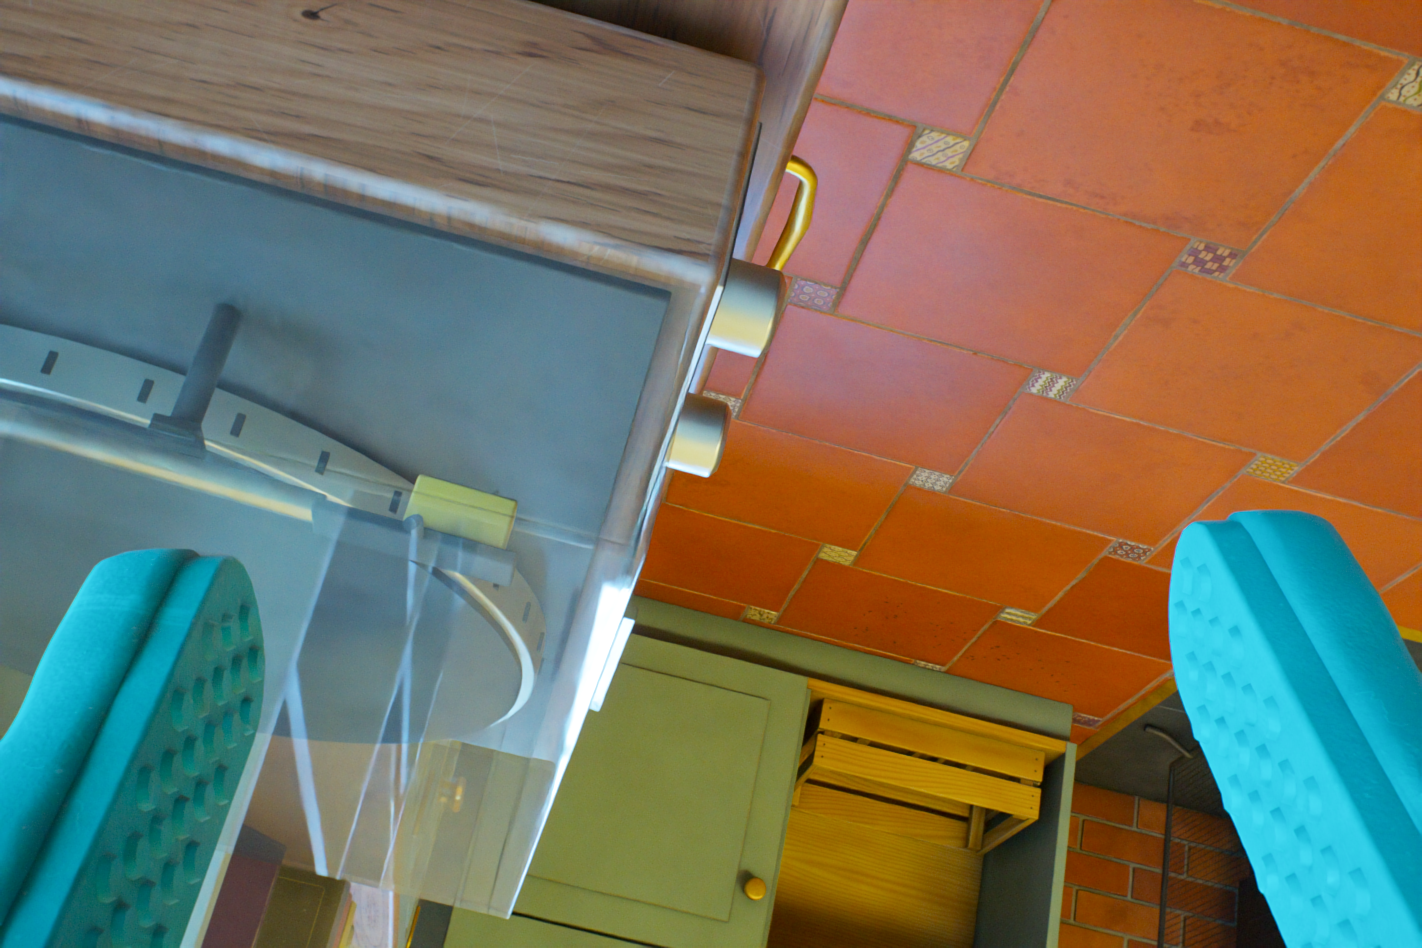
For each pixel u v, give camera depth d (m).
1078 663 2.754
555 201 0.381
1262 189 1.619
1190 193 1.645
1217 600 0.125
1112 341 1.903
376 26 0.393
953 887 3.110
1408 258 1.669
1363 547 2.217
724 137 0.398
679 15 0.424
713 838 2.637
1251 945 2.980
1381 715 0.106
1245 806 0.118
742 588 2.747
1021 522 2.343
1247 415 1.984
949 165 1.679
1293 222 1.654
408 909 2.234
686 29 0.428
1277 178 1.601
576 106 0.394
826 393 2.129
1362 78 1.463
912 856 3.122
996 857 3.069
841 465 2.297
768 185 0.481
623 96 0.398
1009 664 2.816
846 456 2.271
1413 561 2.225
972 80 1.562
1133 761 3.105
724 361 2.108
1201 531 0.129
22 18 0.376
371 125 0.381
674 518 2.556
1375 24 1.405
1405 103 1.481
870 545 2.506
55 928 0.094
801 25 0.419
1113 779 3.216
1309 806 0.105
